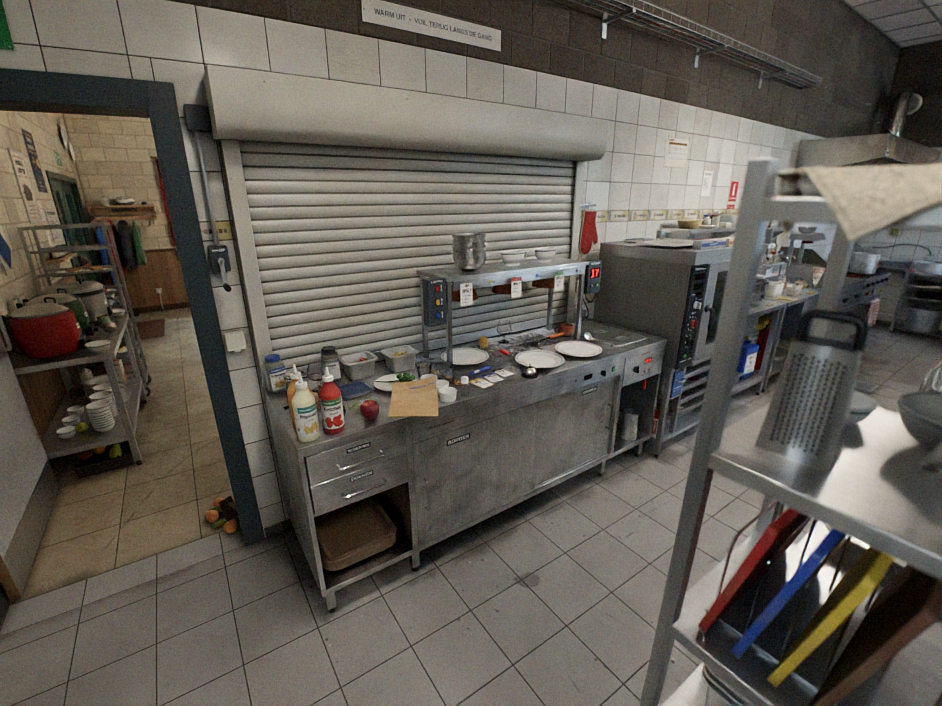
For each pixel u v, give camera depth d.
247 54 1.720
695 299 2.679
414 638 1.805
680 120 3.354
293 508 2.034
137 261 6.791
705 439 0.709
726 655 0.780
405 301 2.394
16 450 2.270
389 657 1.727
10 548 1.968
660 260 2.746
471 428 2.030
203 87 1.671
